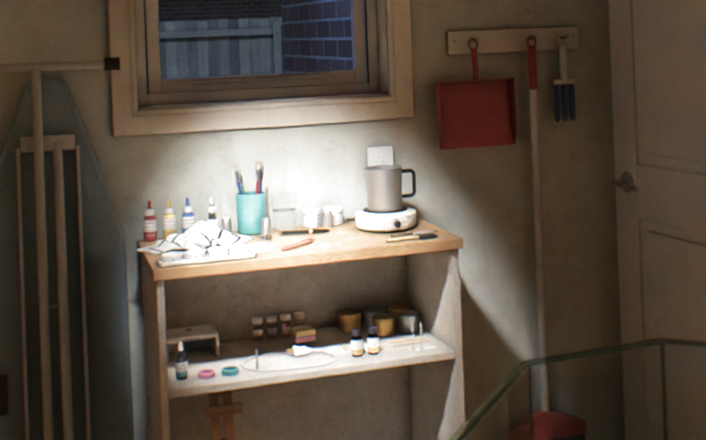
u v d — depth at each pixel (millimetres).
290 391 3051
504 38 3279
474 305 3257
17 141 2808
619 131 3279
